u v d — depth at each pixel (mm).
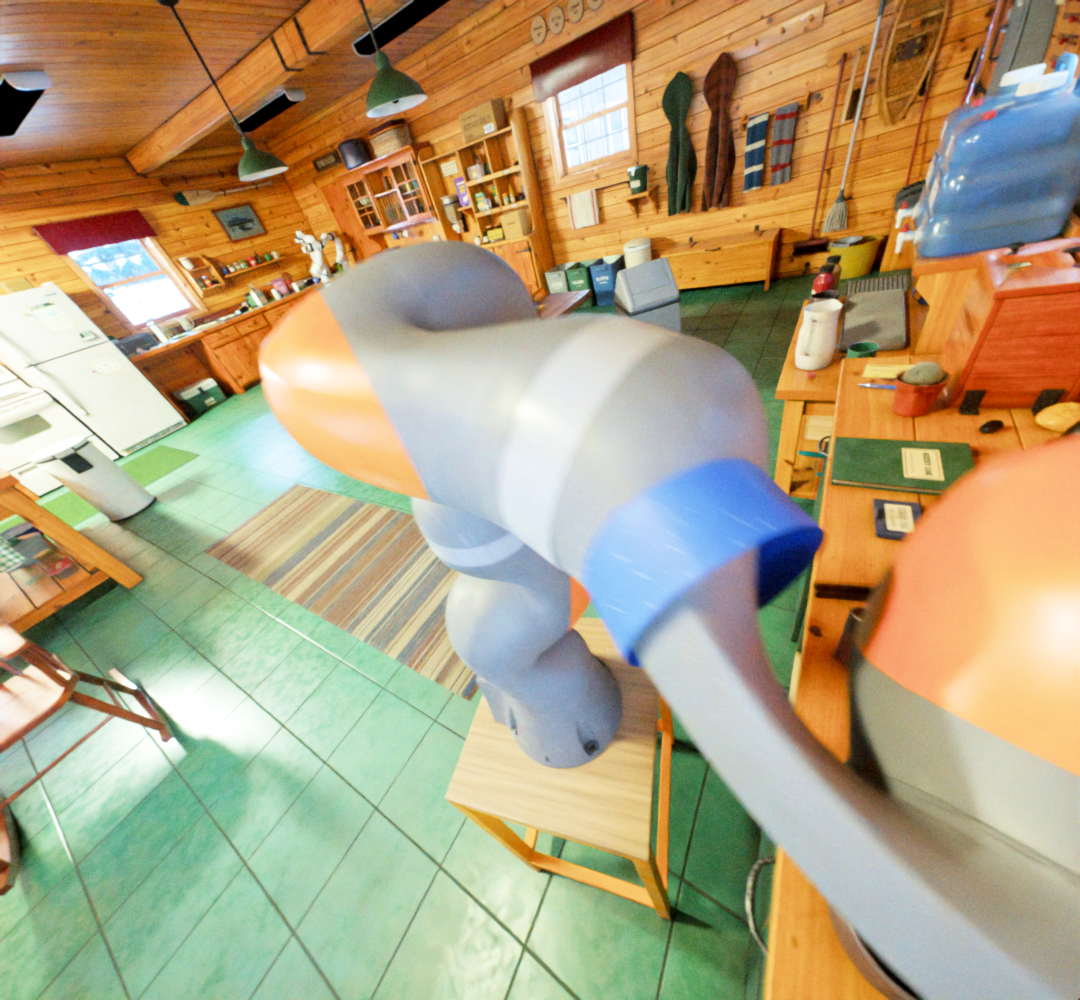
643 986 993
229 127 5322
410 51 4632
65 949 1365
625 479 152
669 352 167
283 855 1387
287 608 2306
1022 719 101
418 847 1304
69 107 3670
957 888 94
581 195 4655
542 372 181
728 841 1135
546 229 5127
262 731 1756
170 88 3816
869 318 1623
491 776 793
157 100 3987
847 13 3152
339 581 2362
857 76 3296
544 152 4641
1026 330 829
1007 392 899
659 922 1058
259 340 6237
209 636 2292
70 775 1845
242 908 1312
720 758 135
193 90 3982
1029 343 838
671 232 4520
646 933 1050
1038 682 100
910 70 3141
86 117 3953
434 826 1334
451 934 1139
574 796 735
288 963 1189
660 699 1134
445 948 1122
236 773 1645
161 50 3170
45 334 4528
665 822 1092
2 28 2412
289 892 1307
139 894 1423
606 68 3888
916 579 130
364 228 6159
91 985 1279
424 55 4636
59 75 3128
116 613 2678
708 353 170
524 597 563
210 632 2315
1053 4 1660
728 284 4531
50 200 4943
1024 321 822
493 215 5379
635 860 673
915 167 3429
